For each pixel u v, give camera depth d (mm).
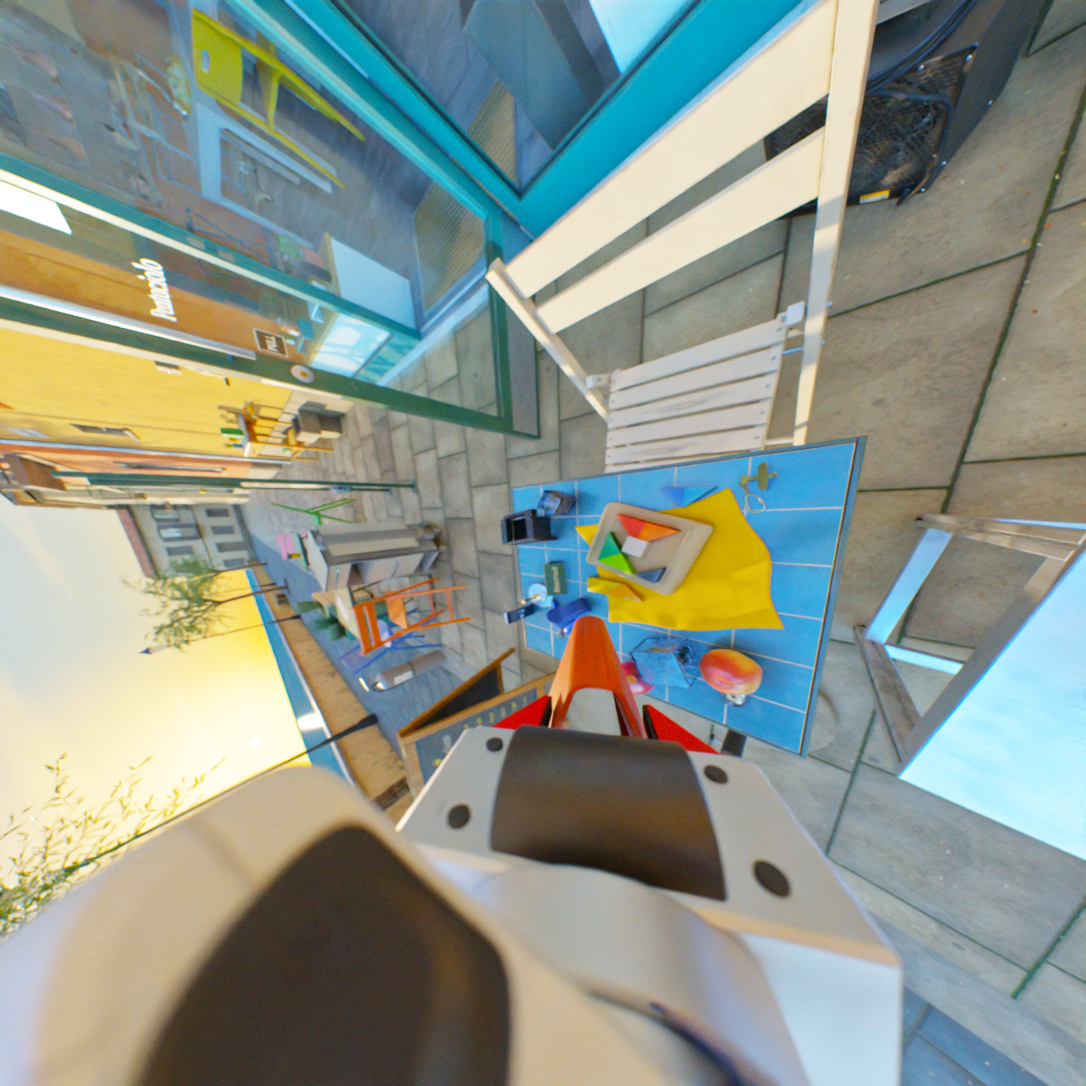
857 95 261
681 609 508
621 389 756
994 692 342
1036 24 523
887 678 608
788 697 431
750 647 450
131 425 3617
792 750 443
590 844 62
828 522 360
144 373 2336
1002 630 346
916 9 451
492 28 785
